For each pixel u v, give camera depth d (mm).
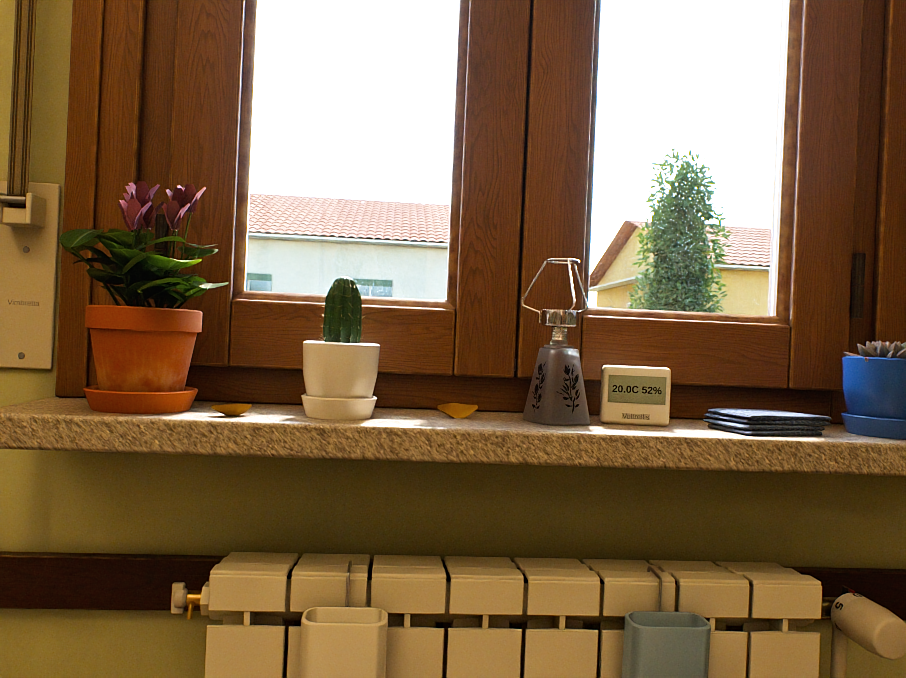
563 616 746
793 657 762
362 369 723
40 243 818
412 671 730
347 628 677
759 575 778
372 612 715
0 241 815
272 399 845
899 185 892
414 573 735
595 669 745
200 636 839
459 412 791
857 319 901
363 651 679
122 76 818
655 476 881
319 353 716
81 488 828
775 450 716
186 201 737
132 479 832
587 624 837
